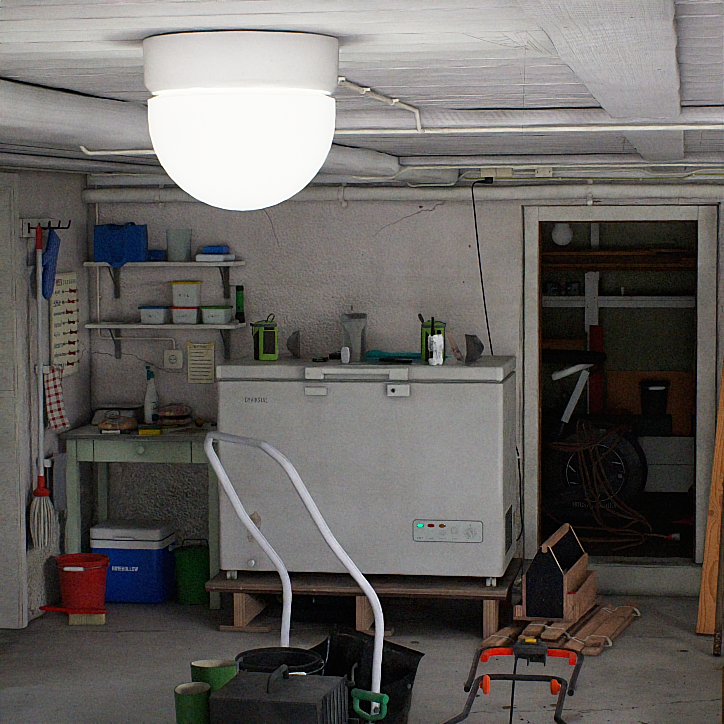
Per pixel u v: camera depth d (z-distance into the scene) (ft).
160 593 26.981
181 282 27.443
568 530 25.982
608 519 31.402
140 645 24.338
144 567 26.934
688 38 7.314
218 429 25.125
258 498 25.088
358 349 25.366
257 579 25.335
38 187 26.027
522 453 27.629
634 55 7.216
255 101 6.908
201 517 28.284
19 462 25.182
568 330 35.435
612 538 29.343
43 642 24.541
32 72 8.860
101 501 28.212
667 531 30.167
